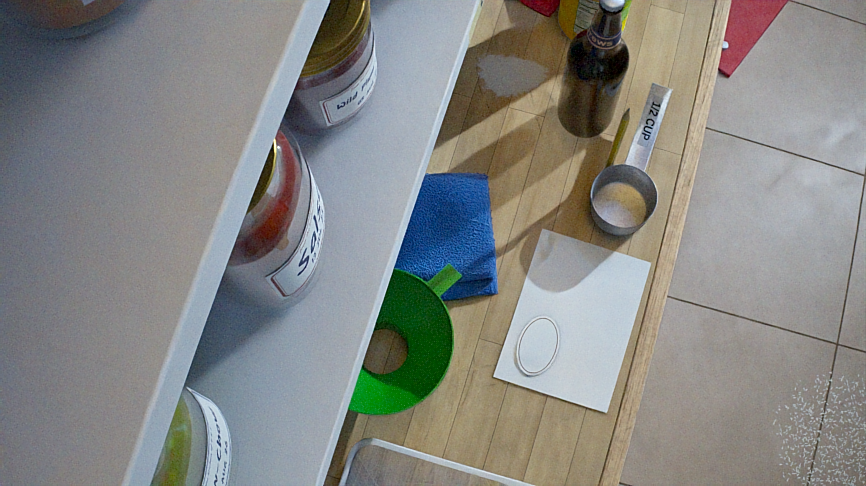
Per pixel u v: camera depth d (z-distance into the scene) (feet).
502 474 2.990
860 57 6.619
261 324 1.738
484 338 3.123
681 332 6.040
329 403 1.693
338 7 1.567
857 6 6.751
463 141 3.331
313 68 1.554
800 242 6.204
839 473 5.737
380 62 1.893
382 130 1.849
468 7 1.928
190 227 0.825
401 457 2.941
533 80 3.397
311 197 1.562
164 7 0.893
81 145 0.851
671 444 5.827
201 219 0.827
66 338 0.796
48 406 0.778
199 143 0.849
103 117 0.859
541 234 3.224
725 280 6.136
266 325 1.737
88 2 0.823
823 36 6.672
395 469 2.930
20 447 0.767
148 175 0.840
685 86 3.383
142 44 0.881
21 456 0.765
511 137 3.332
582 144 3.320
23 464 0.763
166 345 0.793
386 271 1.766
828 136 6.431
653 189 3.150
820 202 6.286
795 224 6.242
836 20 6.713
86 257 0.818
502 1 3.498
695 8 3.480
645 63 3.412
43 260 0.818
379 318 3.066
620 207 3.246
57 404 0.779
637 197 3.256
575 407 3.049
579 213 3.245
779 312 6.064
